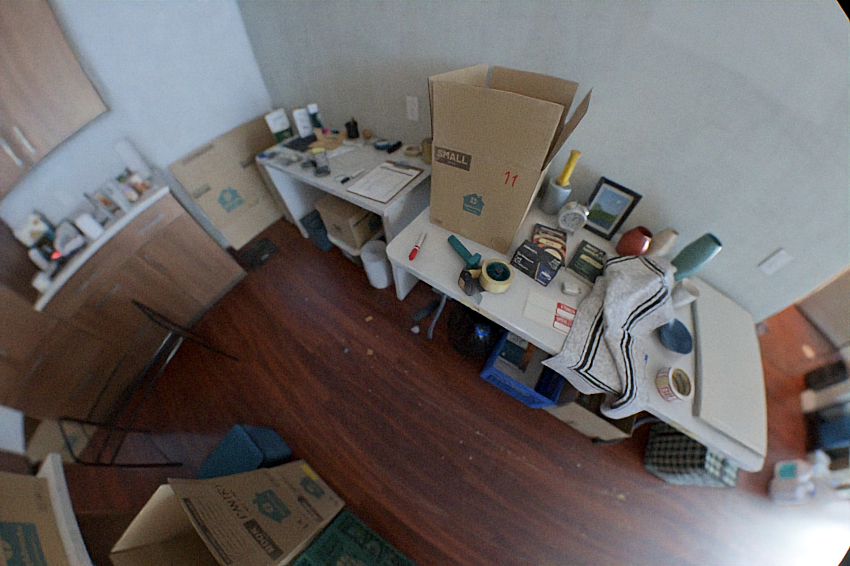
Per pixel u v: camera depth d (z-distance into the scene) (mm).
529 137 437
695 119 405
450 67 756
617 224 721
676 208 601
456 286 682
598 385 518
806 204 252
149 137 1004
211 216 1567
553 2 426
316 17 829
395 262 767
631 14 336
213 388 1179
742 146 344
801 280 340
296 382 1215
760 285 482
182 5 696
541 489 872
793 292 379
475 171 583
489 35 598
